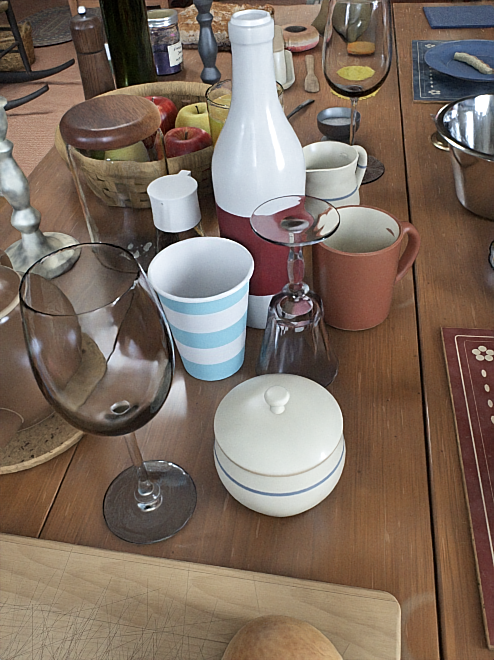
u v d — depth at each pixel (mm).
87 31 885
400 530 447
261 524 458
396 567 427
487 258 678
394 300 636
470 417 513
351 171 666
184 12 1341
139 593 402
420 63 1105
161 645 377
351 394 546
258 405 430
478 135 782
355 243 622
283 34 1183
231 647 337
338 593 394
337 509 463
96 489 490
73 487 492
